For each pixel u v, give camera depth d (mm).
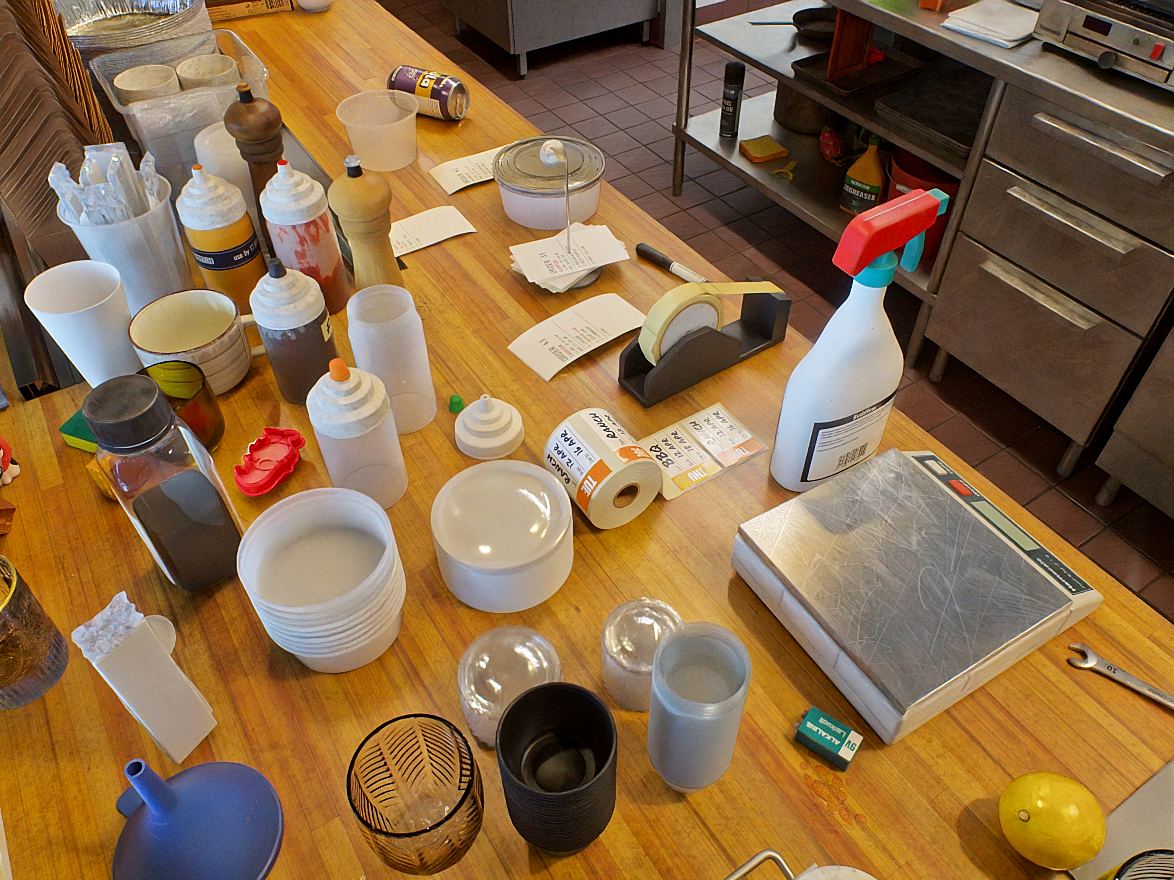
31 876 614
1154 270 1810
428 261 1125
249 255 992
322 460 886
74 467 883
